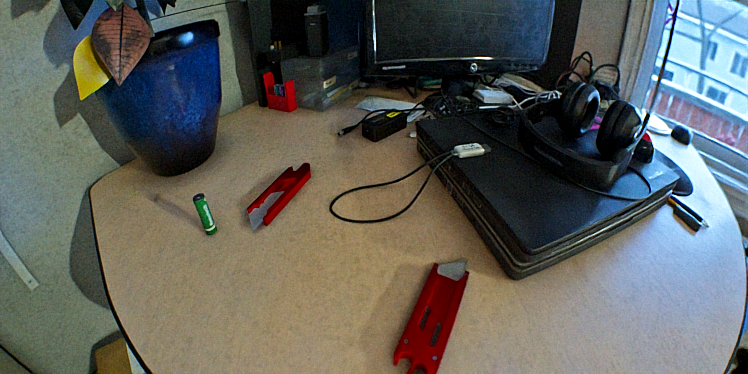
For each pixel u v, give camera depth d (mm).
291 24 622
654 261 224
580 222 227
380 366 194
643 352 154
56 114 349
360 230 314
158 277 261
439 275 251
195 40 330
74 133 386
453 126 400
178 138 373
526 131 320
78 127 390
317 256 286
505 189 276
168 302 237
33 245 351
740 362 395
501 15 501
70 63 346
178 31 307
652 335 162
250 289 254
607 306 199
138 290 245
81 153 406
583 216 232
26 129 309
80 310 451
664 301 183
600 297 209
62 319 415
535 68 574
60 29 312
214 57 387
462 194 318
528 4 499
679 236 242
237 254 290
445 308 223
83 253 444
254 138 514
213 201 366
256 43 569
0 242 290
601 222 229
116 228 322
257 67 592
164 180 415
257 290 253
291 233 314
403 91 685
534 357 181
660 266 216
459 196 326
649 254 233
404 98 644
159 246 298
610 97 543
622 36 547
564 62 643
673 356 139
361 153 449
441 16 481
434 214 328
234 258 285
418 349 192
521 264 227
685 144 442
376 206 345
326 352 205
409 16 470
